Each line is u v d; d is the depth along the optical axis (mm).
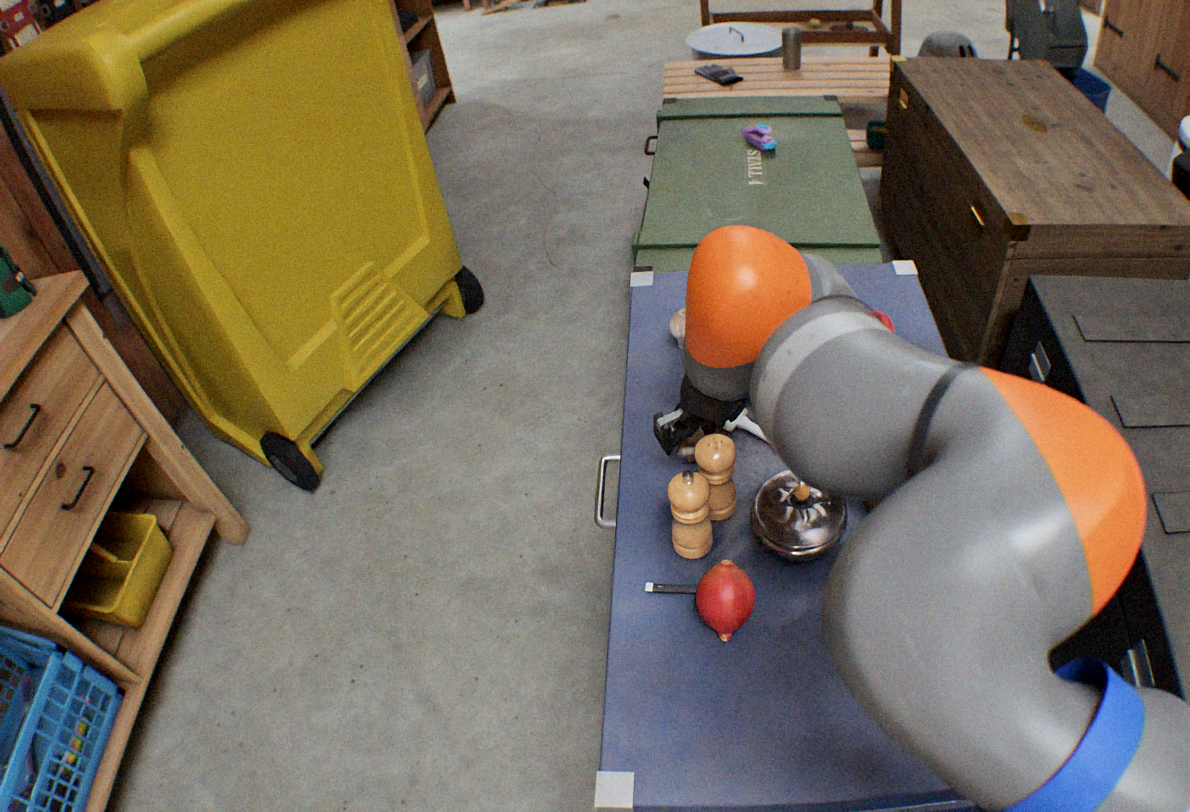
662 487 993
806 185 1666
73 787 1107
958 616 335
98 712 1226
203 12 1059
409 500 1825
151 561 1492
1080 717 314
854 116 2996
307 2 1370
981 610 331
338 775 1329
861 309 562
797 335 539
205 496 1630
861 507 924
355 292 1793
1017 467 354
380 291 1856
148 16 1063
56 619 1123
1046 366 1163
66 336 1197
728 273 651
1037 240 1294
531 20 4561
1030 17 2241
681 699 781
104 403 1306
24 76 1086
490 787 1293
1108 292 1173
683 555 907
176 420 2169
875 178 2612
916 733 344
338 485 1889
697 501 823
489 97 3623
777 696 766
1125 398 993
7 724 1241
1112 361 1057
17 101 1192
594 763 1309
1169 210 1261
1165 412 960
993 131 1540
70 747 1192
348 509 1827
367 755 1358
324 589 1661
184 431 2130
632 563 915
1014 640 328
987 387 418
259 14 1278
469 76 3912
